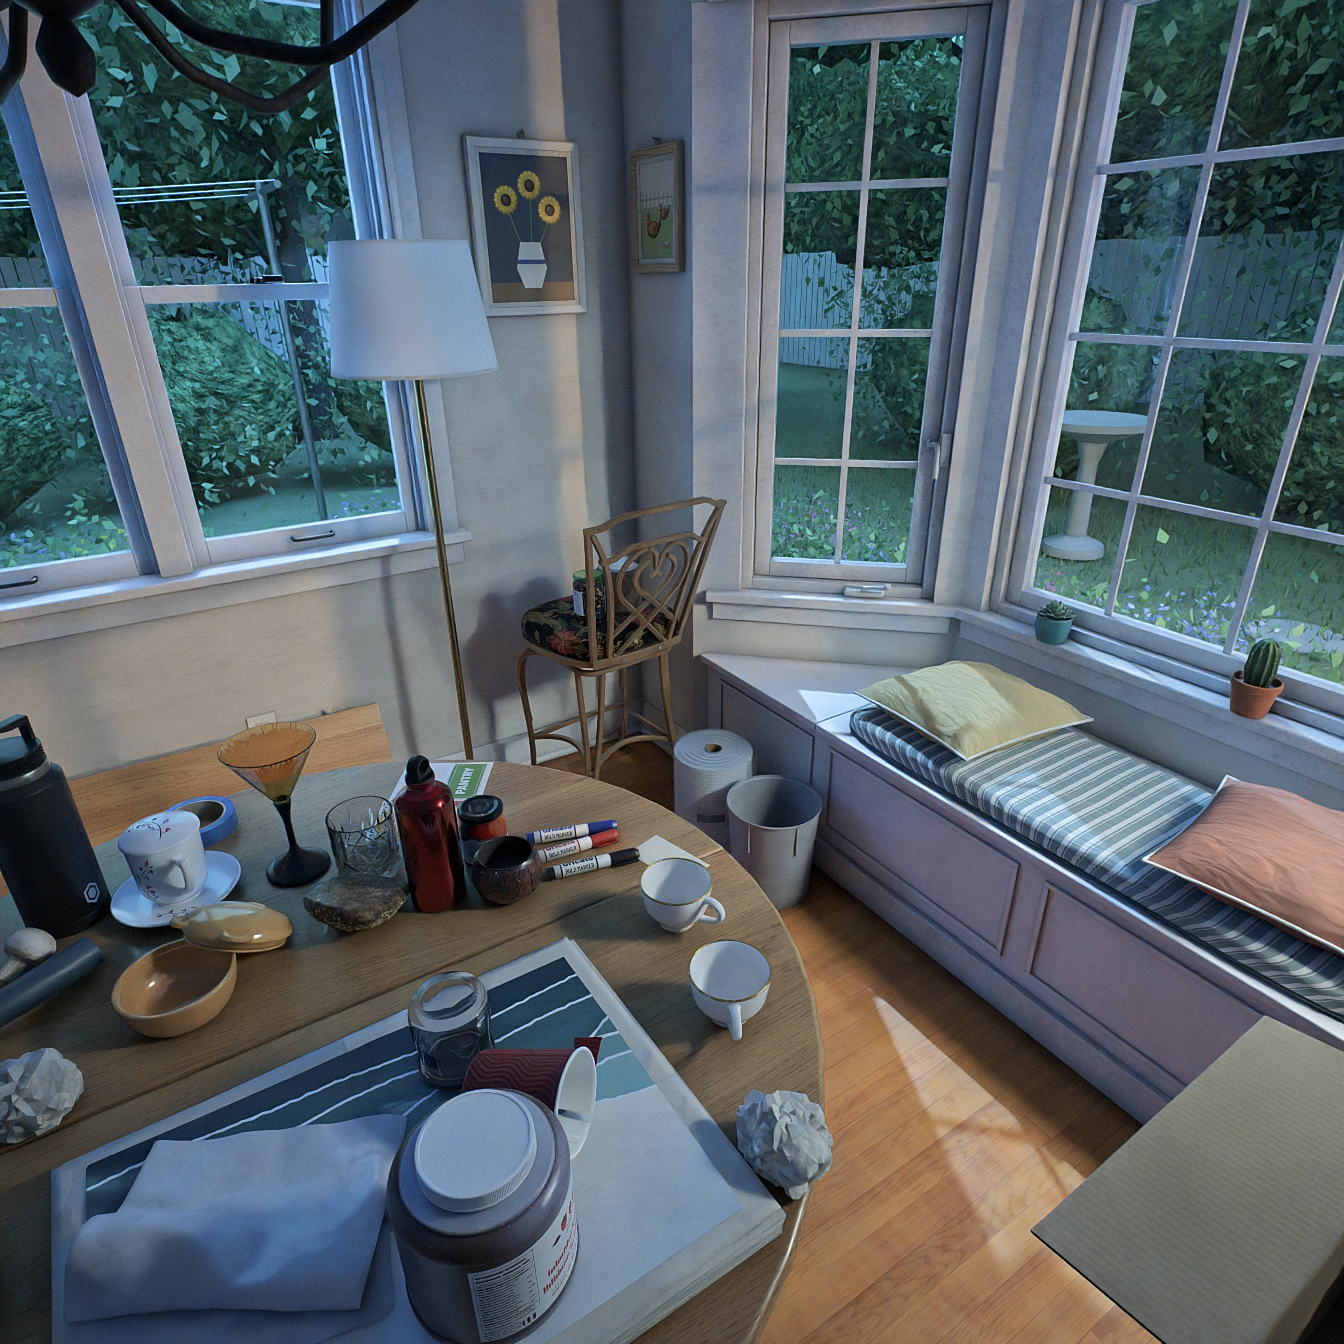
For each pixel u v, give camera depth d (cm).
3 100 62.9
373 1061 82.4
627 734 298.1
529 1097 64.3
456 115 203.4
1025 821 167.3
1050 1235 69.9
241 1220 66.4
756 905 105.2
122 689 208.9
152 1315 62.2
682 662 268.4
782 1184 70.7
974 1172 152.1
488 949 99.3
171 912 104.6
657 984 93.8
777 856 206.5
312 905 98.7
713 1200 69.5
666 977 94.7
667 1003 91.3
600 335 242.8
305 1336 60.9
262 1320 61.5
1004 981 181.2
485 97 205.4
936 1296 133.8
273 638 224.0
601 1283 64.0
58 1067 79.3
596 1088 79.3
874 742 199.8
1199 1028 146.6
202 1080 83.4
